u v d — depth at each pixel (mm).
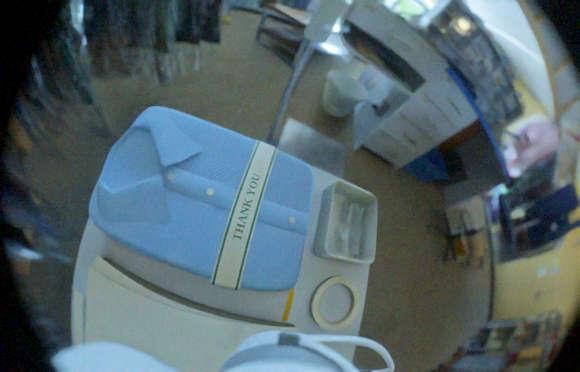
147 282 173
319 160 967
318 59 1652
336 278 288
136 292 140
